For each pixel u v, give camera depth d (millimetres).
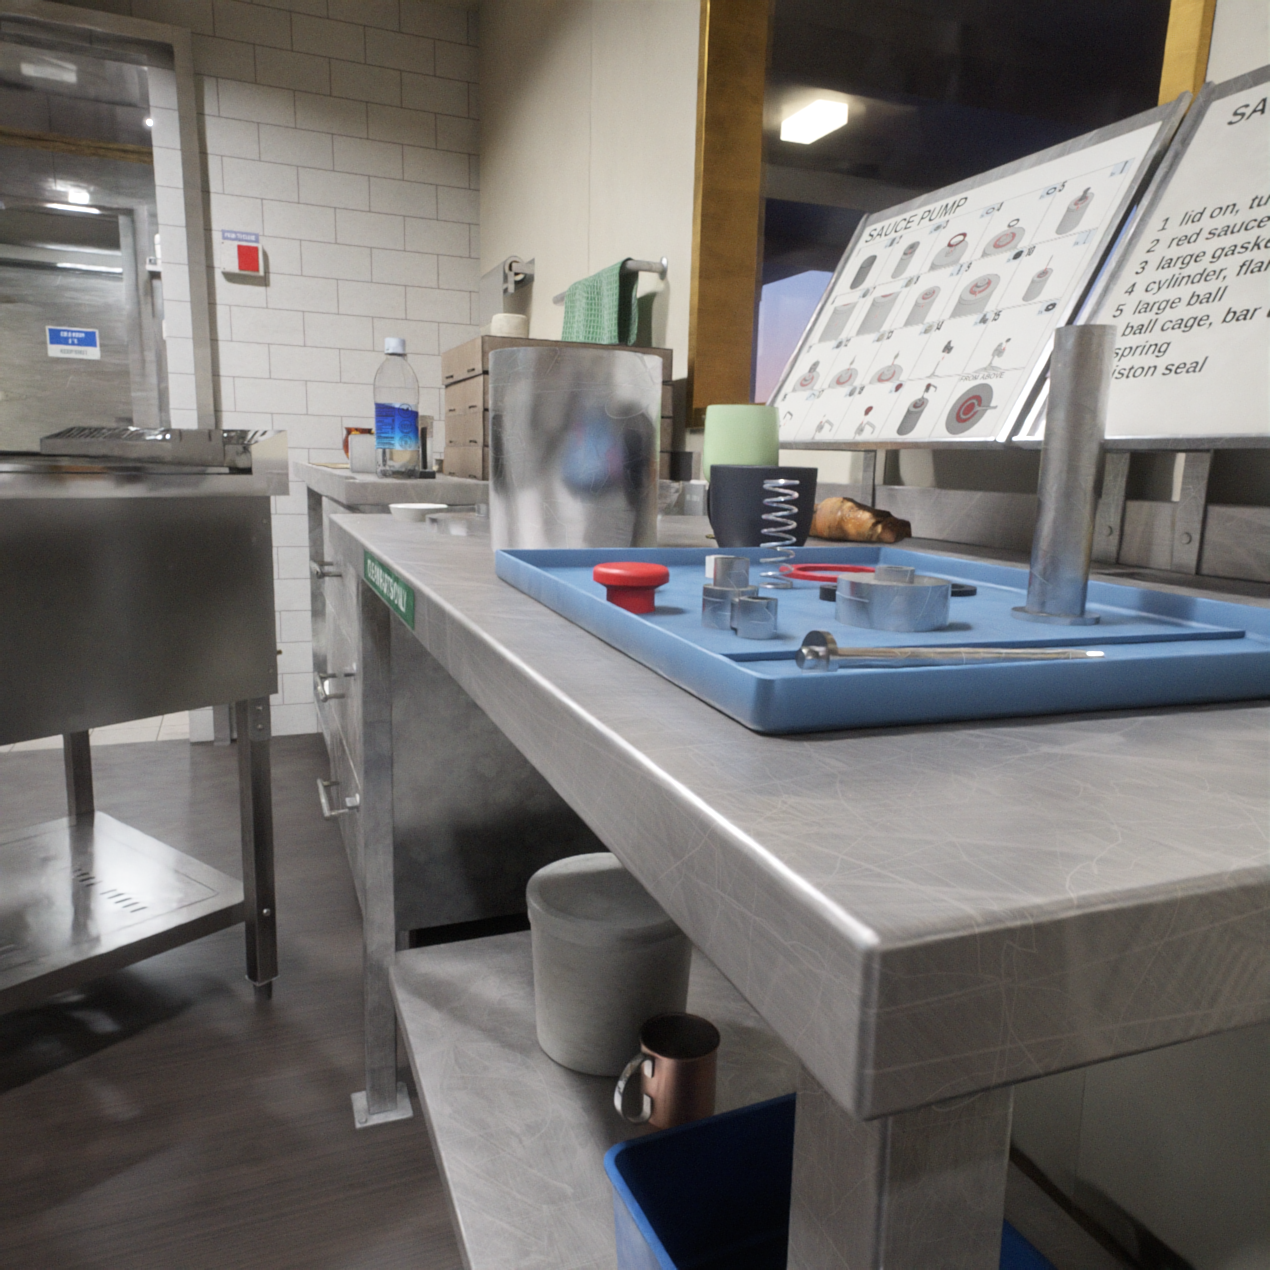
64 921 1605
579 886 1216
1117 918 204
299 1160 1338
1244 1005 224
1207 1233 873
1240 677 372
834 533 1086
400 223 3152
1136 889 208
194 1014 1671
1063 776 280
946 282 999
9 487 1273
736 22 1657
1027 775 280
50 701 1350
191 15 2858
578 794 341
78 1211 1247
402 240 3163
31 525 1304
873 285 1129
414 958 1415
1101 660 348
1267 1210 820
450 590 622
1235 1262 850
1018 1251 766
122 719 1429
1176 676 361
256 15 2915
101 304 6301
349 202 3088
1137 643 474
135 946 1549
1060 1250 928
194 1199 1268
